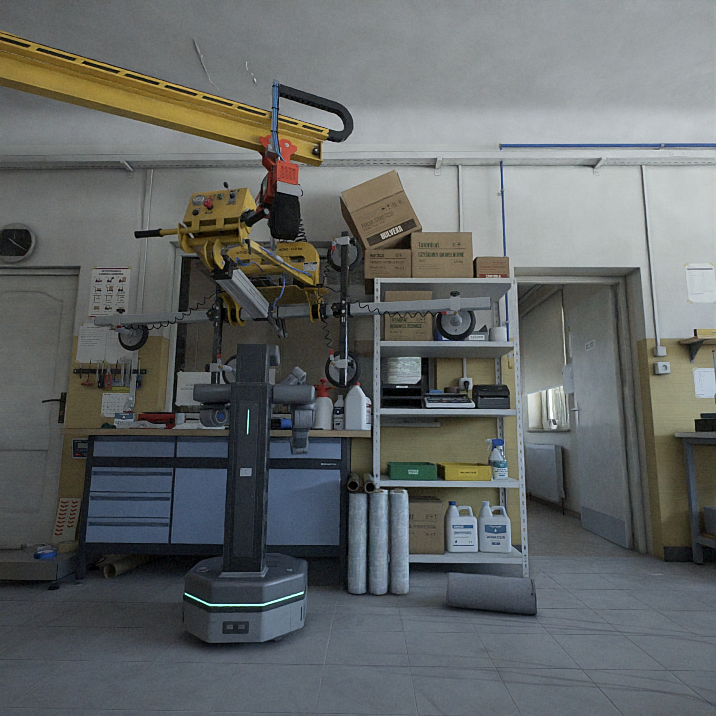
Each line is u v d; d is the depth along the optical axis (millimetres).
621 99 3508
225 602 1865
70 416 3447
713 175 3640
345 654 1829
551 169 3669
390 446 3378
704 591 2609
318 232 3624
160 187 3700
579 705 1496
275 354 2284
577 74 3269
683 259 3545
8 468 3491
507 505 3305
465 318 2805
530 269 3611
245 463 2015
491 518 2963
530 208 3625
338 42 3018
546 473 5483
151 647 1875
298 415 2254
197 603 1912
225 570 1951
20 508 3447
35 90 2432
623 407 4012
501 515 3042
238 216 2127
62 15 2838
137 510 2674
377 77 3311
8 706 1465
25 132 3776
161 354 3512
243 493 1997
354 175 3688
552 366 5523
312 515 2654
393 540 2546
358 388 2931
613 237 3579
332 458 2700
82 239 3647
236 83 3379
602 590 2613
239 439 2029
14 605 2317
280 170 2702
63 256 3630
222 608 1857
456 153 3581
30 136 3779
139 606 2315
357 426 2869
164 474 2724
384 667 1730
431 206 3640
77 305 3570
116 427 2999
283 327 2970
